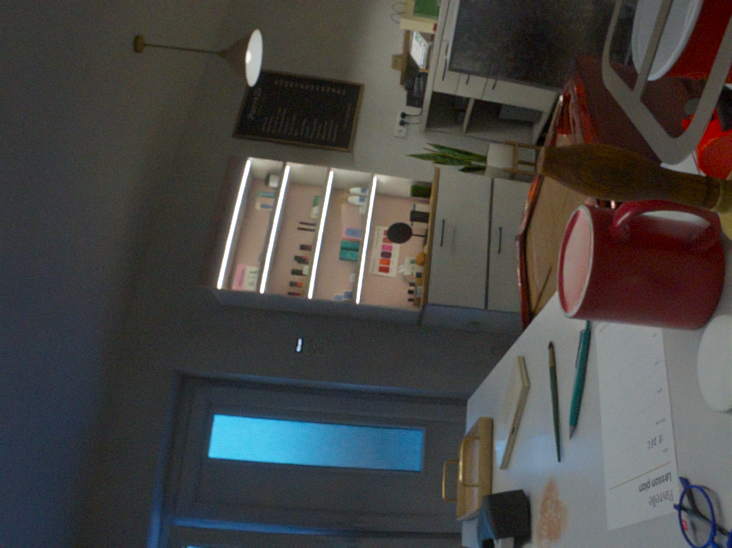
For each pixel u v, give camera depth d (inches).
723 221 12.12
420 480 139.64
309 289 129.86
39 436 87.43
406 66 166.08
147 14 109.20
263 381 133.72
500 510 31.81
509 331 149.10
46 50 76.52
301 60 160.12
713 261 16.01
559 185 74.77
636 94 7.51
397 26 174.57
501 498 32.28
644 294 15.57
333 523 129.28
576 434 26.44
